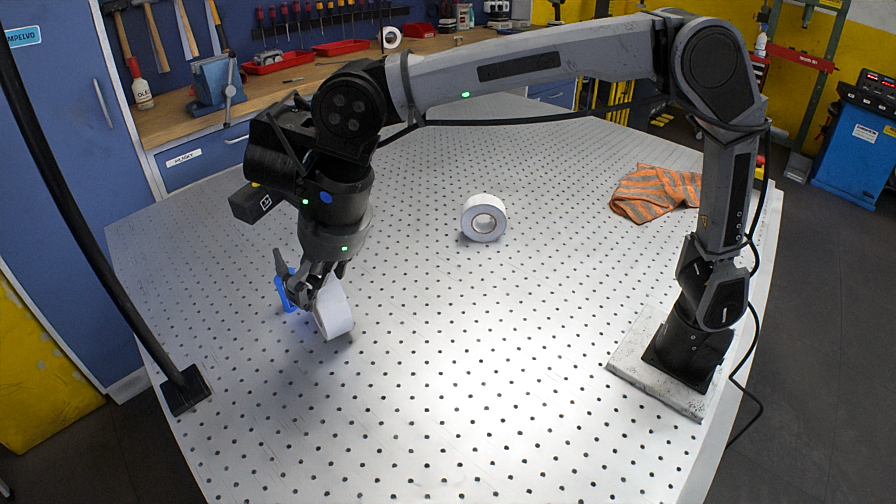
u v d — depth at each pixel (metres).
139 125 1.065
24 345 0.937
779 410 1.201
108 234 0.765
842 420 1.112
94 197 0.934
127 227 0.787
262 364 0.507
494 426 0.440
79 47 0.746
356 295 0.618
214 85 0.968
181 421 0.426
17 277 0.819
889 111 2.024
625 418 0.437
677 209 0.820
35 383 0.994
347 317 0.503
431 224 0.773
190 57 1.414
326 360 0.516
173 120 1.064
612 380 0.483
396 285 0.636
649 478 0.373
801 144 3.058
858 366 1.296
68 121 0.802
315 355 0.523
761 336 1.502
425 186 0.895
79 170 0.873
